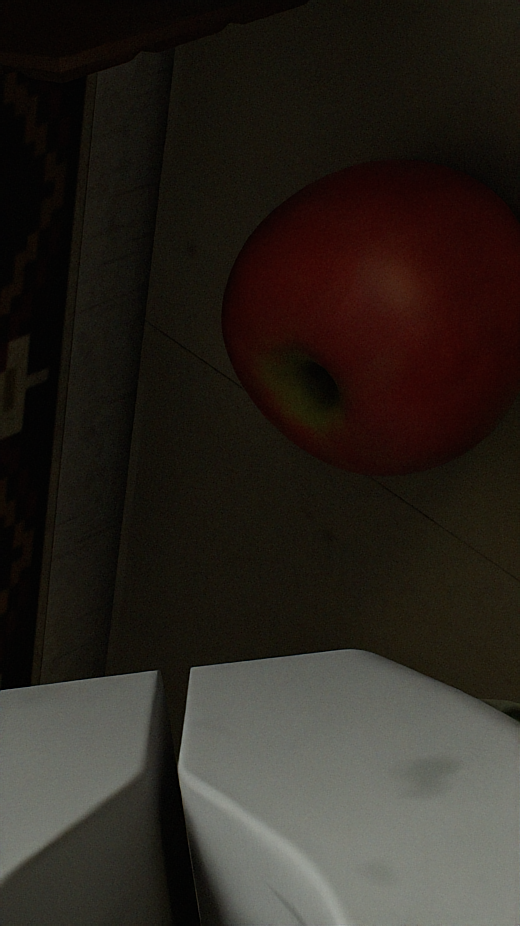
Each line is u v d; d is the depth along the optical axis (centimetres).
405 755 15.4
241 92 66.0
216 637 74.3
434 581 66.8
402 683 16.9
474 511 64.8
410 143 62.3
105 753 16.2
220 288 69.1
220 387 70.5
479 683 66.8
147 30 52.7
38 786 15.7
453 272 56.6
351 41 62.6
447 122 61.2
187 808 15.7
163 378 72.2
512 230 58.5
